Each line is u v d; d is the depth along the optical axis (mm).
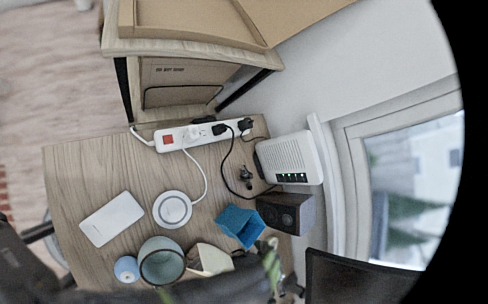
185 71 411
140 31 189
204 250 260
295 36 331
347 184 312
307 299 150
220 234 323
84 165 250
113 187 264
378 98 175
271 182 391
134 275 185
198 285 86
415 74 89
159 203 284
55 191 207
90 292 54
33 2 718
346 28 197
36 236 274
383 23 116
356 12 159
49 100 771
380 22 121
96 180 253
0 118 538
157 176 308
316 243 316
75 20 982
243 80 588
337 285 108
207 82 517
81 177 240
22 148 606
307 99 351
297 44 335
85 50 975
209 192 345
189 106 698
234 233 241
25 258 53
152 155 316
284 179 343
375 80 173
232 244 326
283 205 288
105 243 219
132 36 193
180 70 399
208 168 361
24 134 632
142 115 595
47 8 848
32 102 700
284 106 431
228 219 297
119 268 184
